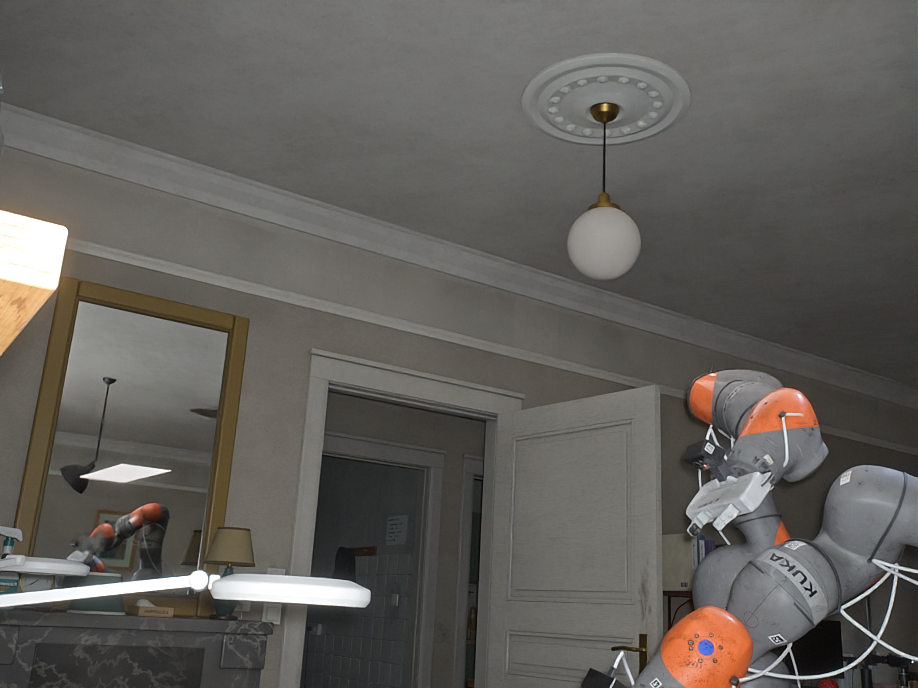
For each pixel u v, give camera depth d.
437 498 6.416
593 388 5.099
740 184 3.858
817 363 6.196
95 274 3.694
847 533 1.531
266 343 4.049
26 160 3.637
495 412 4.657
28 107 3.554
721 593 1.995
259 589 0.838
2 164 3.583
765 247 4.474
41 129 3.620
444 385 4.516
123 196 3.827
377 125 3.547
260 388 3.988
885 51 2.934
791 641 1.468
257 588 0.839
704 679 1.375
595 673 1.375
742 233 4.331
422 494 6.439
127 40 3.093
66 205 3.688
